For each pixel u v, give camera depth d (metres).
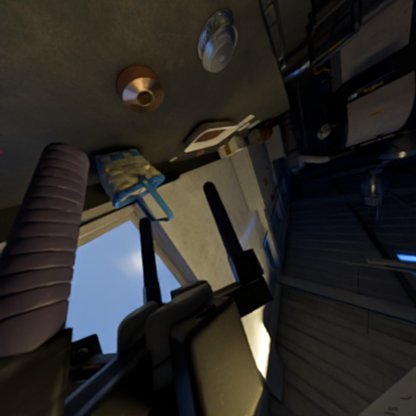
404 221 2.379
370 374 1.225
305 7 1.129
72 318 0.451
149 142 0.327
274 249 1.974
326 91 5.483
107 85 0.143
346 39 1.185
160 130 0.295
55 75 0.114
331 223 3.114
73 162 0.060
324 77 3.429
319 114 6.220
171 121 0.281
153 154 0.425
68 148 0.060
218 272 0.752
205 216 0.723
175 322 0.055
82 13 0.089
